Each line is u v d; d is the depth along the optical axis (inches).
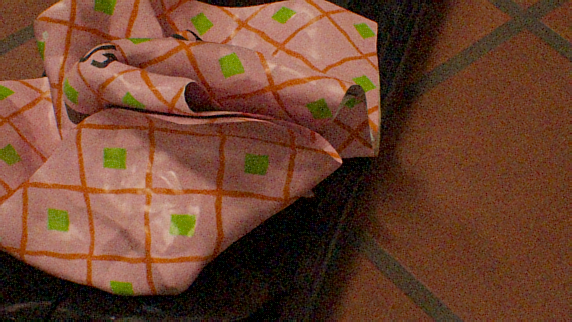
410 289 24.57
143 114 22.46
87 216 23.99
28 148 25.56
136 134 23.55
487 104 27.27
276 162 23.64
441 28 28.60
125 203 23.53
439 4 29.05
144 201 23.48
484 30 28.54
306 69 23.65
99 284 23.84
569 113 27.07
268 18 27.56
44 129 26.06
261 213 23.62
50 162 24.09
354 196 24.92
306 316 23.33
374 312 24.29
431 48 28.25
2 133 25.44
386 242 25.23
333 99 23.39
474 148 26.57
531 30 28.51
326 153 23.30
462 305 24.34
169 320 23.33
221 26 27.77
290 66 23.60
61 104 24.68
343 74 26.30
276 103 23.71
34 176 24.07
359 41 27.22
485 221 25.48
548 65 27.88
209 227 23.26
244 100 23.92
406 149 26.60
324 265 23.97
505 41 28.33
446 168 26.28
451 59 28.05
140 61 23.48
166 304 23.62
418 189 25.98
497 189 25.94
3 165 24.99
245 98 23.87
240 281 23.59
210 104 22.54
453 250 25.08
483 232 25.32
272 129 22.83
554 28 28.53
